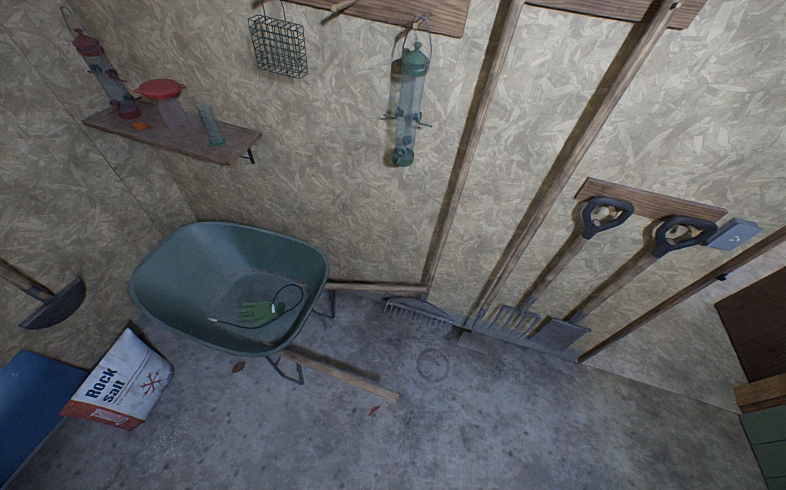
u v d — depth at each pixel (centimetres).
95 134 134.1
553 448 166.0
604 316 157.8
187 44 113.6
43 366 133.9
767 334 196.7
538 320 162.0
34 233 124.2
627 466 164.5
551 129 99.3
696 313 229.4
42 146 119.4
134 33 116.6
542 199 118.6
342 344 190.4
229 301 161.4
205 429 157.0
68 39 118.6
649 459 167.7
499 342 200.7
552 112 95.6
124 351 139.6
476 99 99.0
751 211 101.1
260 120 128.9
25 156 115.8
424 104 104.9
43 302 126.6
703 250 115.6
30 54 110.3
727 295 242.7
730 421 184.3
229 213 185.0
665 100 85.8
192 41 112.2
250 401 166.4
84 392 126.6
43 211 124.9
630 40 78.9
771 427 169.3
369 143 122.2
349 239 170.4
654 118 89.5
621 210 110.5
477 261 154.4
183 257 155.0
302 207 161.9
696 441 175.7
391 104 108.1
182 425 157.3
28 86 111.8
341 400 170.7
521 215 126.8
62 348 145.9
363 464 153.8
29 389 128.0
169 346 180.2
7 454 126.0
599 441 170.3
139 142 152.2
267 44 95.6
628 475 162.1
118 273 160.3
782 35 72.0
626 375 194.9
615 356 202.1
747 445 177.2
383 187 136.6
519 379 186.9
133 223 160.4
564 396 183.2
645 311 147.0
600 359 199.8
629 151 97.6
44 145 119.8
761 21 71.2
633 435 174.0
